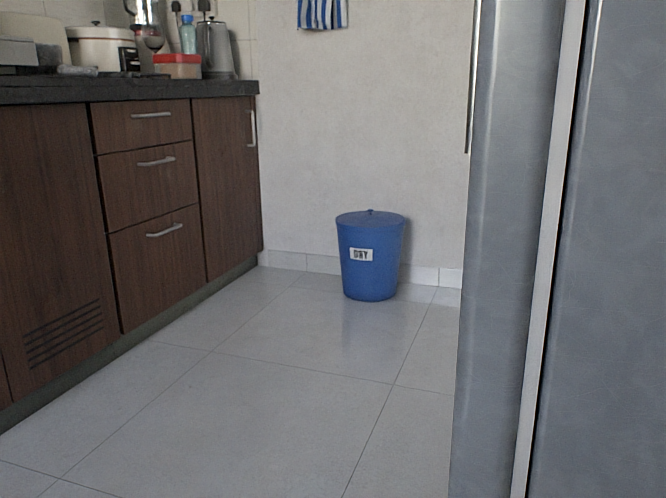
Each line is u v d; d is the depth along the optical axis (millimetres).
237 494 1078
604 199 334
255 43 2150
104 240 1483
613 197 332
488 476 423
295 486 1098
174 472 1143
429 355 1623
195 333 1791
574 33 323
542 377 399
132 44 1899
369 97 2060
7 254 1203
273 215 2365
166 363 1597
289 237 2369
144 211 1631
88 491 1092
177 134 1750
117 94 1448
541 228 364
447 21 1883
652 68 305
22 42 1301
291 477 1123
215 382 1490
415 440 1235
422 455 1185
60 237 1339
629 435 373
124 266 1569
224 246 2099
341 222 1975
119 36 1834
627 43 305
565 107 337
